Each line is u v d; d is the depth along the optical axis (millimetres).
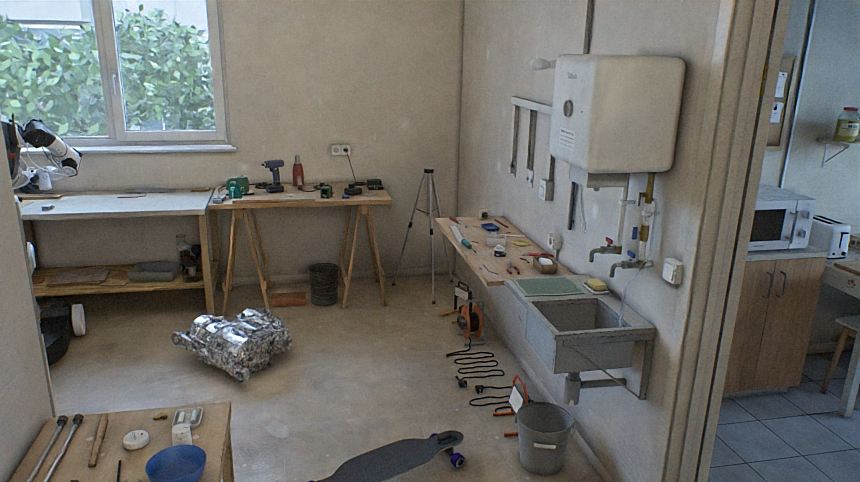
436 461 2917
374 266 5015
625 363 2367
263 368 3707
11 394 1621
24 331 1713
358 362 3799
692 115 2073
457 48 4749
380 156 4866
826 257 3264
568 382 2504
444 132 4915
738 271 2120
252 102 4562
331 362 3792
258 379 3586
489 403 3384
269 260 4924
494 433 3136
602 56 2028
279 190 4472
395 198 4988
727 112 1935
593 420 2873
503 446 3036
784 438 3144
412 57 4700
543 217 3350
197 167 4614
